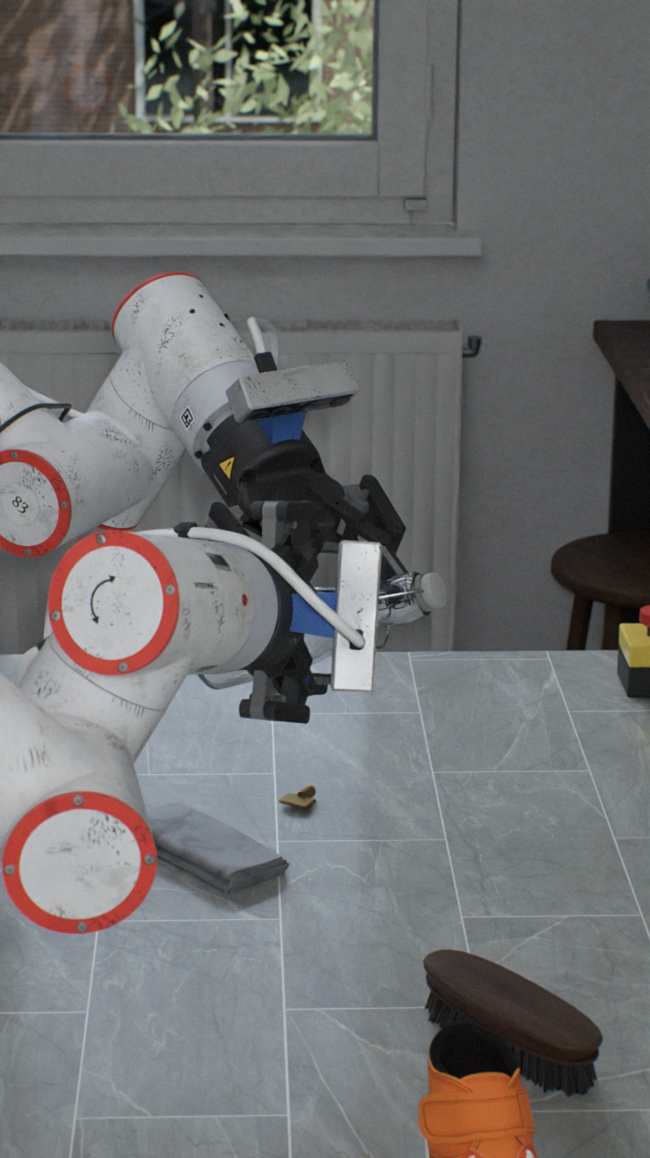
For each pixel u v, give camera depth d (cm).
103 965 177.1
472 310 370.3
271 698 146.7
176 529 136.2
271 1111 157.8
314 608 133.8
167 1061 163.9
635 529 377.5
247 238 358.3
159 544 127.3
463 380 373.9
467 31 356.2
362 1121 156.7
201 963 177.5
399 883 190.7
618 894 189.1
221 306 368.7
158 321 170.1
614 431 373.1
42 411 168.1
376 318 370.2
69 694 128.5
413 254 359.8
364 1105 158.6
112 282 366.9
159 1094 159.7
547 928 183.4
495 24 356.0
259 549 132.7
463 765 213.8
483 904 187.2
